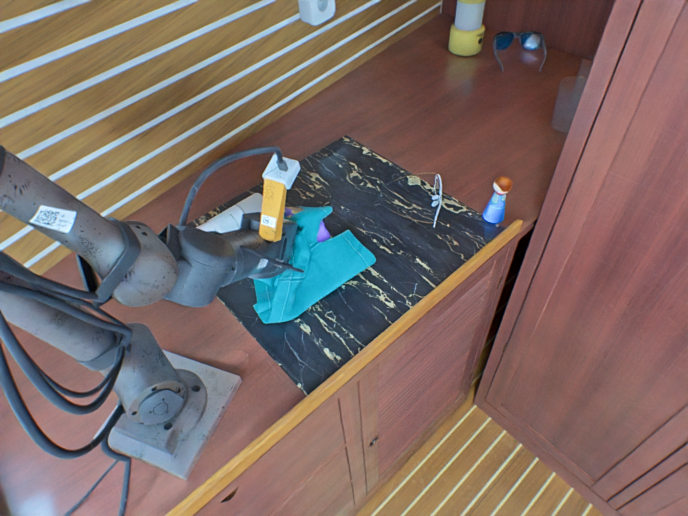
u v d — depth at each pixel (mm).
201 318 754
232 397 655
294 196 944
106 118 812
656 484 1003
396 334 697
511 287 1750
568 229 816
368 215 894
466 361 1179
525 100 1149
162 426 593
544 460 1309
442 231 855
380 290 770
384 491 1296
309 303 747
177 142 953
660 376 842
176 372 598
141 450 599
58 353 723
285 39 1058
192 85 919
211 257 490
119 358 458
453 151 1023
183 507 537
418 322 732
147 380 517
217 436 622
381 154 1029
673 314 754
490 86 1204
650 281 753
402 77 1261
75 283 820
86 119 786
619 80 621
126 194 911
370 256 798
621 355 886
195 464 596
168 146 942
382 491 1296
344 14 1176
